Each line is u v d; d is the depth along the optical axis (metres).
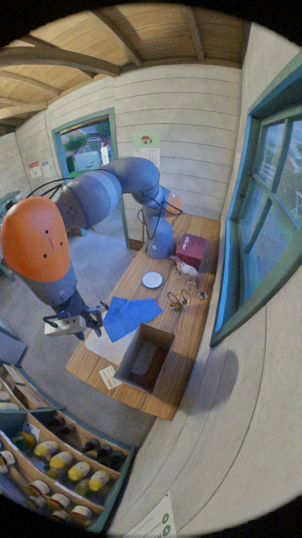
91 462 0.355
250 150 0.558
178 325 0.746
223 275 0.627
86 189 0.278
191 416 0.298
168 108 0.847
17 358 1.188
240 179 0.716
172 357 0.639
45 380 1.138
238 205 0.843
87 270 2.195
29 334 1.480
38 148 1.490
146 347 0.672
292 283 0.153
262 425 0.080
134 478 0.250
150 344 0.682
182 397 0.509
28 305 1.764
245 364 0.204
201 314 0.781
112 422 0.937
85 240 2.692
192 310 0.799
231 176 1.105
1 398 0.450
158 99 0.791
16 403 0.525
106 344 0.678
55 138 1.323
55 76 0.429
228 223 0.906
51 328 0.250
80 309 0.311
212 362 0.386
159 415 0.458
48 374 1.192
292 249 0.153
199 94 0.650
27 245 0.171
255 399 0.125
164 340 0.560
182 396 0.518
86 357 0.630
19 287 1.974
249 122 0.435
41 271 0.205
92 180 0.282
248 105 0.391
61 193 0.279
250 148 0.549
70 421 0.773
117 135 1.194
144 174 0.412
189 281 0.883
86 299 1.866
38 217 0.176
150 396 0.519
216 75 0.432
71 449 0.400
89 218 0.323
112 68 0.478
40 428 0.452
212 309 0.701
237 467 0.051
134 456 0.636
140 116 0.975
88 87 0.721
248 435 0.086
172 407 0.481
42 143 1.409
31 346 1.379
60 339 1.490
